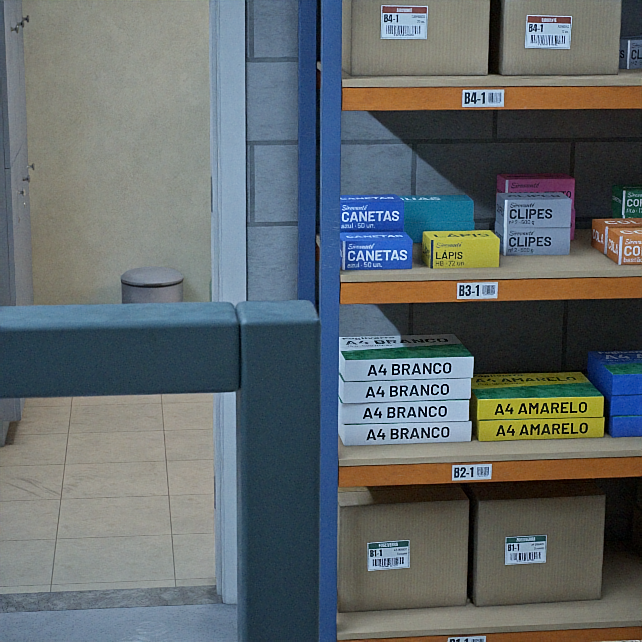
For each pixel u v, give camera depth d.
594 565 3.831
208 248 6.538
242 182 3.898
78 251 6.478
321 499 3.578
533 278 3.518
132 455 5.321
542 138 3.968
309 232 3.894
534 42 3.457
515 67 3.466
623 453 3.640
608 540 4.252
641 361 3.803
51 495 4.943
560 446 3.662
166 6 6.286
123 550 4.512
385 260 3.515
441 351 3.683
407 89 3.383
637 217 3.869
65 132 6.357
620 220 3.763
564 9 3.448
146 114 6.378
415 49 3.431
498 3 3.485
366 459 3.570
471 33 3.436
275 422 1.673
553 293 3.531
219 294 3.992
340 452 3.610
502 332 4.077
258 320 1.648
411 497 3.764
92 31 6.275
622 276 3.538
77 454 5.327
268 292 3.979
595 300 4.086
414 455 3.593
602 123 3.977
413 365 3.628
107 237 6.478
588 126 3.974
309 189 3.868
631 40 3.640
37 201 6.410
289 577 1.717
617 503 4.229
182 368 1.647
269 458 1.682
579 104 3.435
